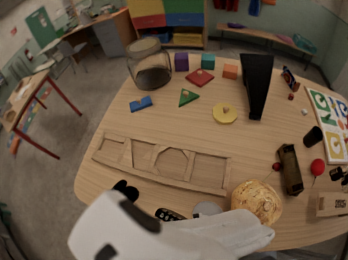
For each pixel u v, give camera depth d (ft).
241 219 0.447
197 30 6.171
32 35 6.949
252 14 4.127
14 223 2.420
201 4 3.913
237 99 1.448
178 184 1.038
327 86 4.368
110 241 0.189
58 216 2.935
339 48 2.699
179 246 0.189
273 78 1.580
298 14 3.303
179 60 1.610
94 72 6.295
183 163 1.156
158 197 1.056
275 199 0.709
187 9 4.239
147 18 4.886
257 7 3.754
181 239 0.219
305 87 1.419
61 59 9.040
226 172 1.040
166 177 1.077
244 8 4.419
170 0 3.984
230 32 5.848
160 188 1.091
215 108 1.364
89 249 0.183
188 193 1.050
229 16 5.074
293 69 5.048
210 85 1.586
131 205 0.267
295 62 5.354
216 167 1.108
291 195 0.832
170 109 1.468
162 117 1.429
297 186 0.788
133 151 1.256
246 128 1.268
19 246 1.776
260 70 1.186
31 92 2.452
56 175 3.662
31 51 7.829
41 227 2.641
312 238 0.614
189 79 1.628
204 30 4.992
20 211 2.829
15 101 2.618
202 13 4.259
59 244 2.422
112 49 6.029
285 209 0.849
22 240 2.069
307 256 0.809
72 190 3.383
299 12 3.177
